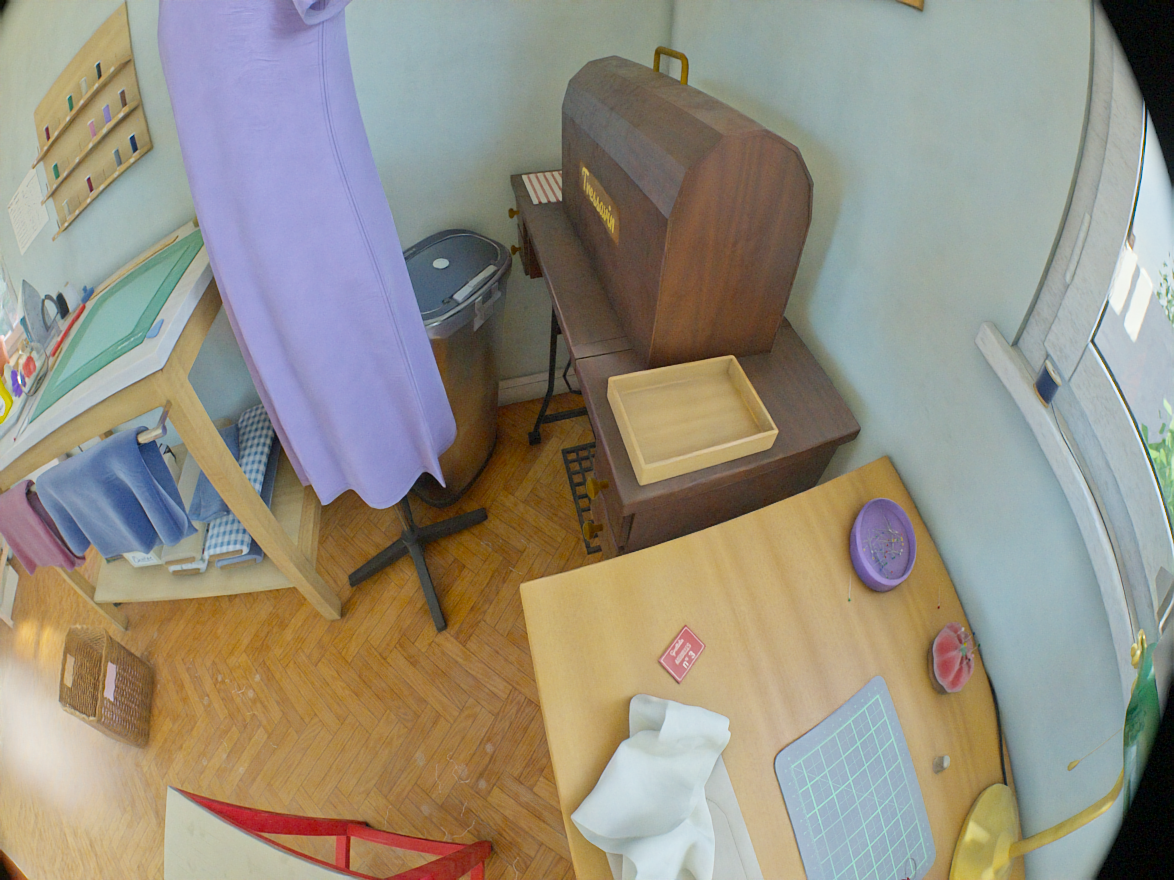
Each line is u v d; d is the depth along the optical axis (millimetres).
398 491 825
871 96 391
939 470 414
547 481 1413
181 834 242
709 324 542
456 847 689
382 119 871
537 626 403
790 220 454
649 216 471
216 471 643
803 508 470
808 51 477
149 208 717
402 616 1140
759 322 561
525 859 772
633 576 432
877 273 487
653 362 564
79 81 316
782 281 518
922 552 414
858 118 432
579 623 404
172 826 243
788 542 445
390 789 854
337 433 675
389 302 601
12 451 331
